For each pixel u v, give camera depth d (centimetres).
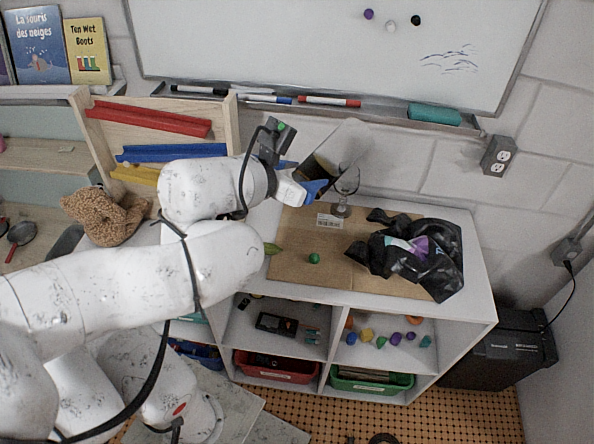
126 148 86.8
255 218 98.3
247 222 97.2
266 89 85.0
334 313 107.9
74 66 81.2
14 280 24.6
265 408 134.3
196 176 37.7
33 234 120.5
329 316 120.2
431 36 68.9
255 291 82.8
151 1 70.2
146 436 63.3
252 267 38.2
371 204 104.3
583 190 92.5
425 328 118.3
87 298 27.5
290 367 144.2
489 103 77.7
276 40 74.5
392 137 90.8
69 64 84.8
